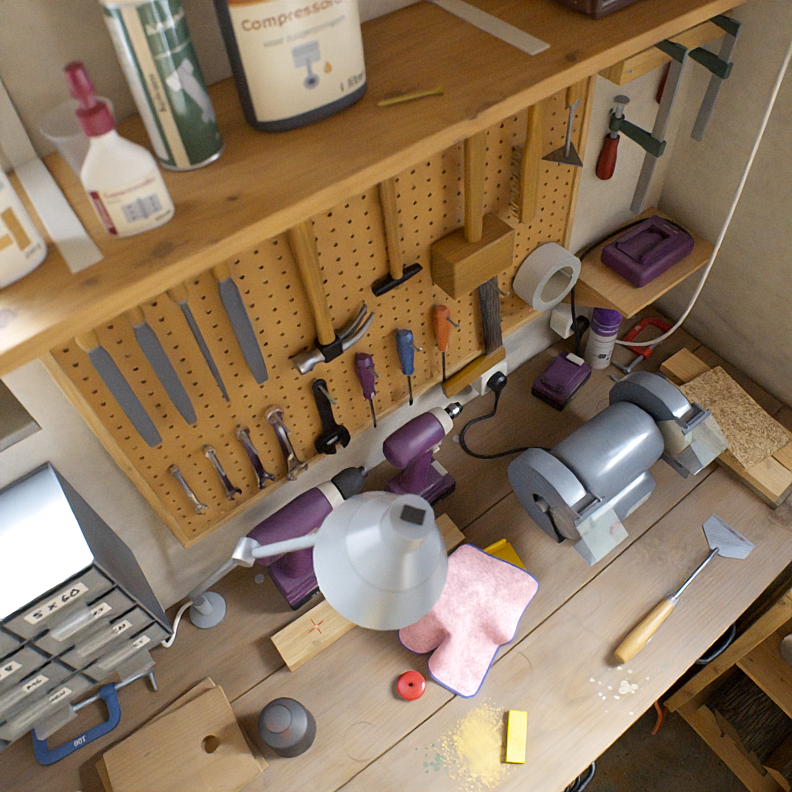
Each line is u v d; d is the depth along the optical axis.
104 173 0.470
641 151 1.242
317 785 0.990
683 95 1.215
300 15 0.523
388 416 1.257
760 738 1.604
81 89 0.429
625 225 1.364
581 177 1.169
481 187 0.898
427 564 0.680
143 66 0.491
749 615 1.855
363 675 1.093
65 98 0.576
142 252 0.501
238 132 0.595
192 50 0.509
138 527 0.998
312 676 1.096
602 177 1.169
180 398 0.820
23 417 0.767
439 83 0.628
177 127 0.532
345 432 1.111
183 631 1.151
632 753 1.737
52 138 0.590
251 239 0.521
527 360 1.486
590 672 1.074
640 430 1.137
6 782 1.015
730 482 1.272
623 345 1.495
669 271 1.276
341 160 0.560
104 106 0.446
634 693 1.048
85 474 0.865
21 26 0.519
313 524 1.038
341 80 0.582
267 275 0.817
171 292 0.710
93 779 1.006
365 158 0.560
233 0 0.497
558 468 1.073
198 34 0.616
